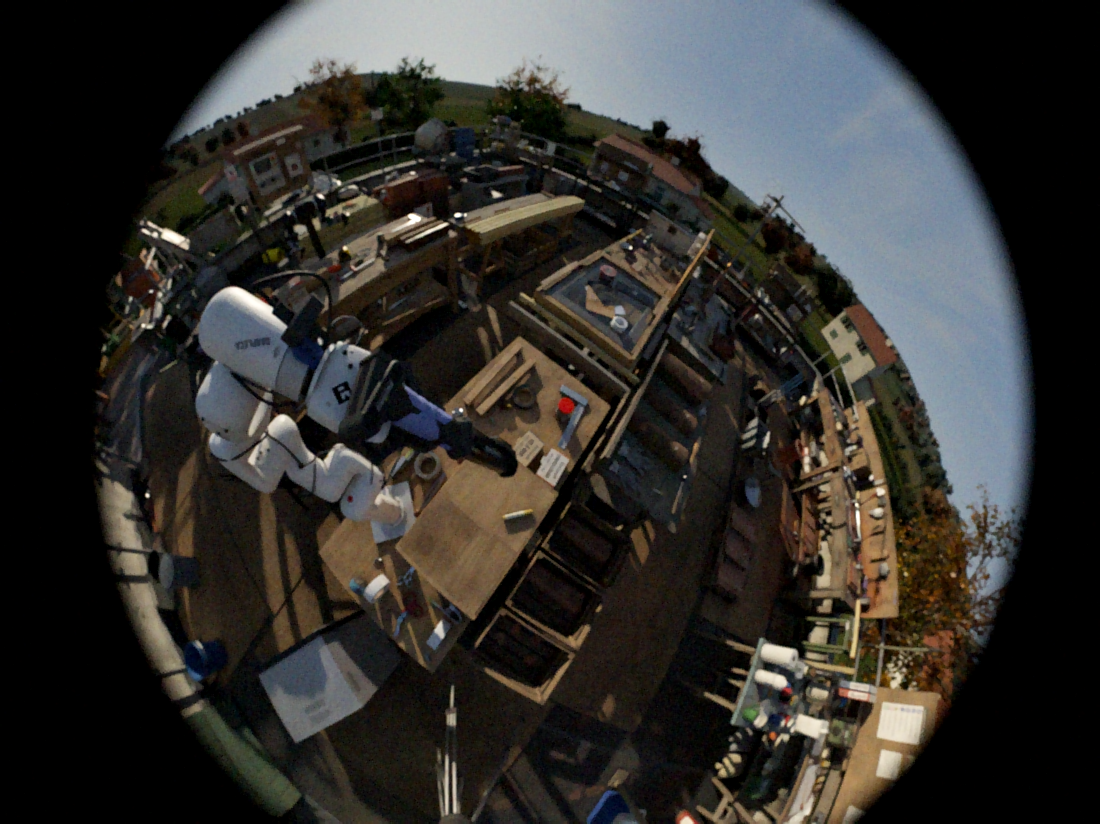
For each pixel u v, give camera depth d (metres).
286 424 0.357
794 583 2.064
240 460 0.225
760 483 2.298
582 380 2.112
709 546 2.010
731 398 3.034
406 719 0.877
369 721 0.777
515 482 0.729
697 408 1.701
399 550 0.553
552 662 1.279
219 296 0.089
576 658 1.375
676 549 1.923
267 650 0.688
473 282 2.656
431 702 0.993
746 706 0.806
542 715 1.128
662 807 0.776
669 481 1.371
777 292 3.423
